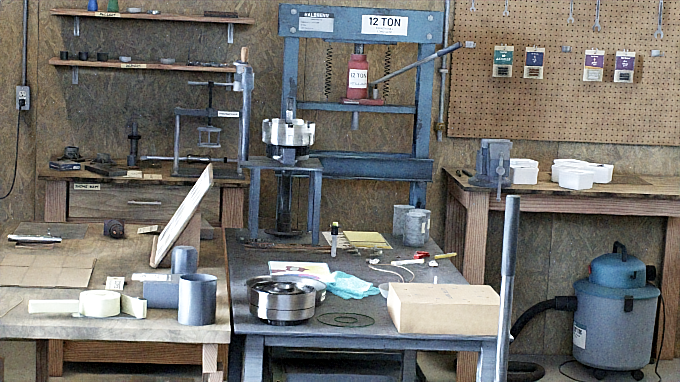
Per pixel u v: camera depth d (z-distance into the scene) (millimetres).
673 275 7166
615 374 6928
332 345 3987
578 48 6966
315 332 3946
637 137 7059
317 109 6543
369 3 6866
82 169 6492
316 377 5365
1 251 4774
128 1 6764
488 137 6993
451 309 3992
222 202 6379
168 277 4169
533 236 7111
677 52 7013
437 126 6916
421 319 3988
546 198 6539
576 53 6969
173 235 4650
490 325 4009
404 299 4007
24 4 6704
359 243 5204
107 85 6815
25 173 6843
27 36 6747
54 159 6752
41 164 6843
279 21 6454
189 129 6880
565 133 7024
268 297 3958
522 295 7152
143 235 5166
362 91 6552
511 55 6884
